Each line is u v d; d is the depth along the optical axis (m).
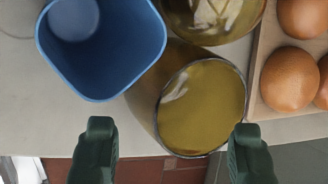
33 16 0.247
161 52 0.196
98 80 0.202
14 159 0.900
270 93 0.338
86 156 0.162
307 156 0.955
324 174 0.890
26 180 0.920
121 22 0.242
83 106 0.272
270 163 0.171
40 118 0.254
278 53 0.349
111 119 0.186
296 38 0.357
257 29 0.354
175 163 1.376
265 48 0.350
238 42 0.351
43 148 0.256
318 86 0.353
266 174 0.162
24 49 0.245
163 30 0.196
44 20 0.235
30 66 0.248
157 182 1.335
